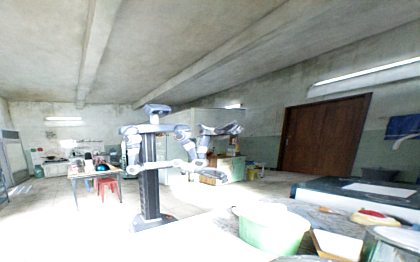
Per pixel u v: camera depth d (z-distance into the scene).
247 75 3.284
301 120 2.966
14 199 2.558
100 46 1.729
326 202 0.604
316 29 1.936
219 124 2.876
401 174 2.108
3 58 2.142
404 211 0.462
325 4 1.343
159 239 0.450
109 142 5.156
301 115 2.955
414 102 1.956
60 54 2.130
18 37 1.758
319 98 2.669
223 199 2.034
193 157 0.964
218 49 2.198
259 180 2.779
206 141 0.909
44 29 1.663
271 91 3.258
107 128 5.044
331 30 1.973
